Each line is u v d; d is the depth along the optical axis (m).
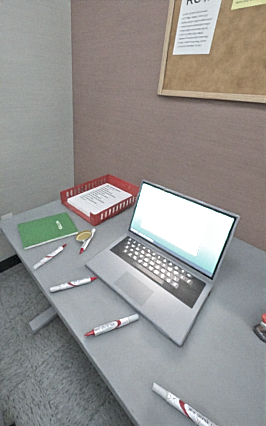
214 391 0.419
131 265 0.681
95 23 1.138
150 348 0.483
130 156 1.184
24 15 1.102
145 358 0.465
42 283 0.626
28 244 0.755
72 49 1.329
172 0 0.802
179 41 0.826
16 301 1.319
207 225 0.642
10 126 1.232
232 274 0.684
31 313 1.255
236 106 0.750
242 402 0.406
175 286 0.615
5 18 1.050
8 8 1.046
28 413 0.879
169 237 0.717
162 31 0.880
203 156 0.880
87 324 0.525
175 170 0.993
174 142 0.962
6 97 1.168
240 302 0.596
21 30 1.114
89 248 0.765
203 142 0.866
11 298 1.335
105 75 1.176
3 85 1.139
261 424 0.381
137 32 0.966
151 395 0.410
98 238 0.816
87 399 0.925
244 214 0.816
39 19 1.156
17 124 1.256
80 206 0.980
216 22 0.722
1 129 1.204
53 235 0.804
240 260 0.741
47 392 0.940
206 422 0.370
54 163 1.523
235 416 0.388
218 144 0.825
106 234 0.840
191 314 0.543
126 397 0.406
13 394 0.930
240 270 0.701
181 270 0.669
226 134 0.795
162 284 0.621
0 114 1.175
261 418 0.387
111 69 1.133
